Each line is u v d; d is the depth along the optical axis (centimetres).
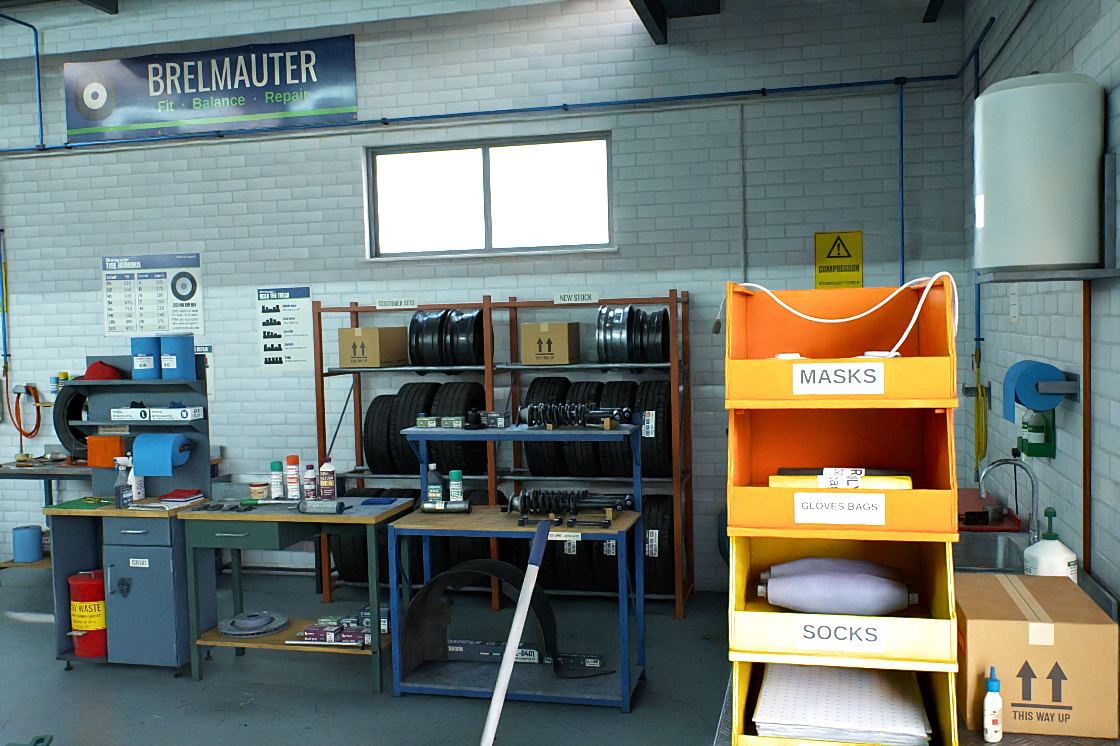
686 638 583.8
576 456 632.3
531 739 449.1
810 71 647.3
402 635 507.5
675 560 620.8
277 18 733.3
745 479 168.8
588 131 690.6
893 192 639.7
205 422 562.7
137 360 552.0
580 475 646.4
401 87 713.6
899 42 633.7
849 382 140.7
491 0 694.5
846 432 179.2
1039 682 160.2
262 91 738.3
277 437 752.3
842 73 642.9
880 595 157.8
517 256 700.6
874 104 639.3
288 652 577.4
